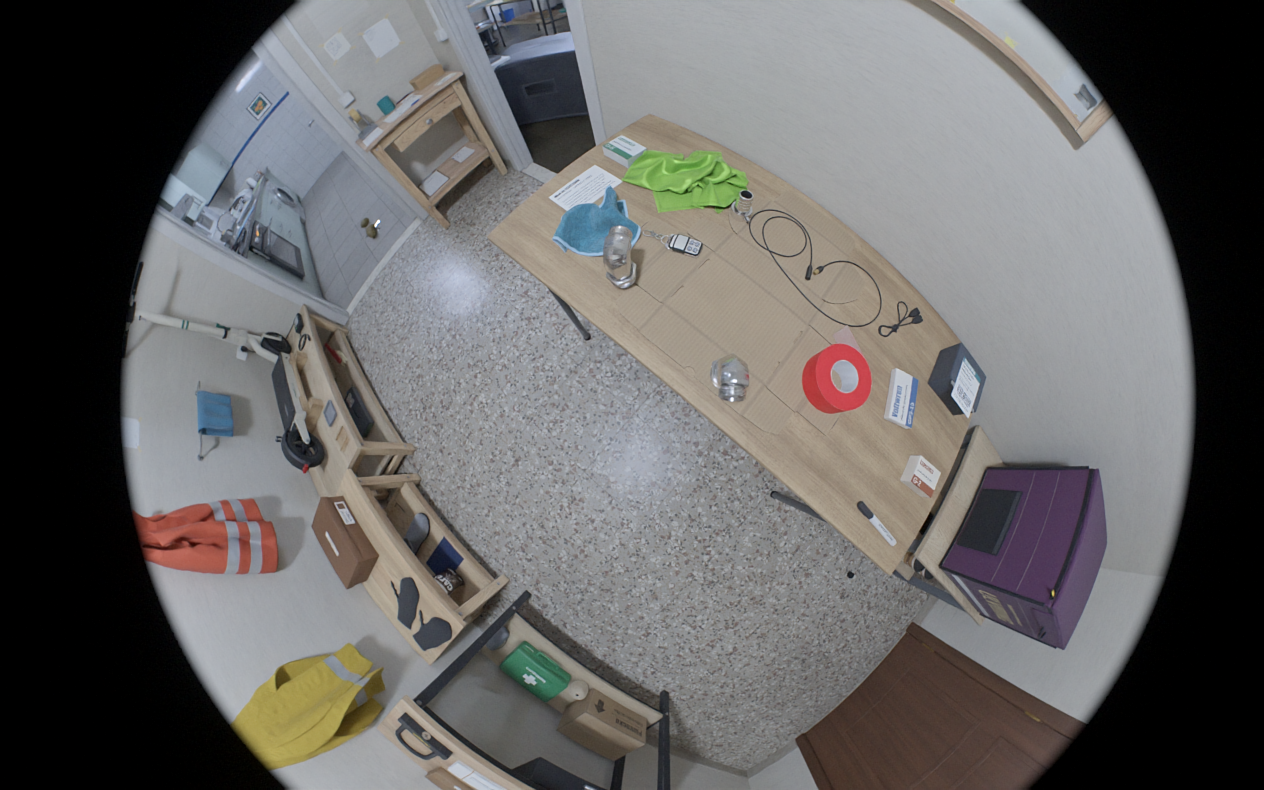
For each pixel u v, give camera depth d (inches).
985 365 20.63
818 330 21.76
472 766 12.47
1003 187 8.83
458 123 45.29
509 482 49.97
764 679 43.26
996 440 24.48
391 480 41.78
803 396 21.06
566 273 22.93
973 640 26.23
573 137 61.93
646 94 23.74
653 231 23.09
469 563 42.95
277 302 33.30
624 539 48.34
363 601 27.74
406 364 53.71
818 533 47.64
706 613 46.04
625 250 18.67
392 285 56.97
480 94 35.99
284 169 48.66
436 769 11.45
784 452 20.64
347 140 26.88
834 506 19.96
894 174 15.67
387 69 21.42
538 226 23.76
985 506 21.49
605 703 34.74
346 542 26.67
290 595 16.32
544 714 34.18
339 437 34.81
